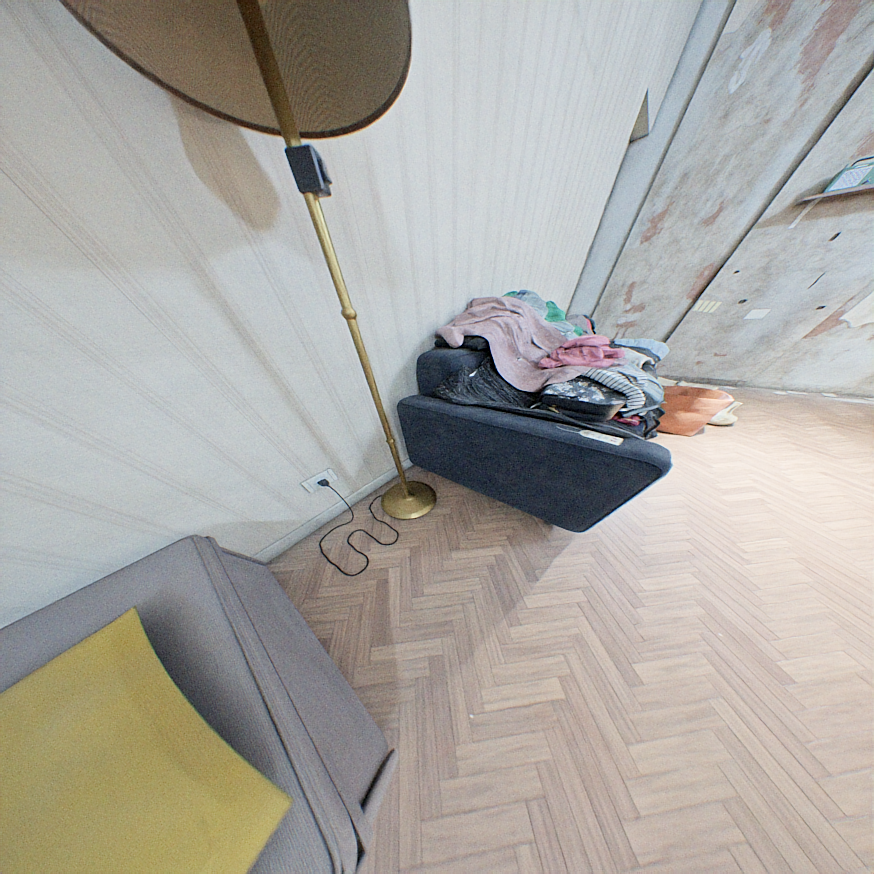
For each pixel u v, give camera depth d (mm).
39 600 425
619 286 2229
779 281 1702
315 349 588
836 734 437
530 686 510
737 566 720
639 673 521
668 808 380
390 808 391
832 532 809
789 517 872
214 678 303
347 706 412
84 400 358
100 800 185
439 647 577
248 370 501
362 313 639
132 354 372
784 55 1261
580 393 694
